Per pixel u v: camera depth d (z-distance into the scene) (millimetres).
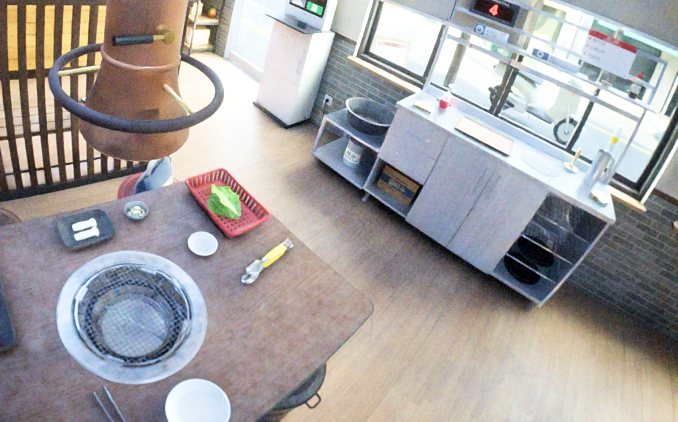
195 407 467
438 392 947
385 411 878
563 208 1459
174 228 977
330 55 3195
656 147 1300
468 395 910
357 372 1067
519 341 1162
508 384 926
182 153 2413
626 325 1072
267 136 2919
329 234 1939
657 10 1267
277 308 774
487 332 1250
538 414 729
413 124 2016
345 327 736
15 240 724
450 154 1827
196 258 887
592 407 658
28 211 1482
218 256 914
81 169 1940
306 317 757
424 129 1960
